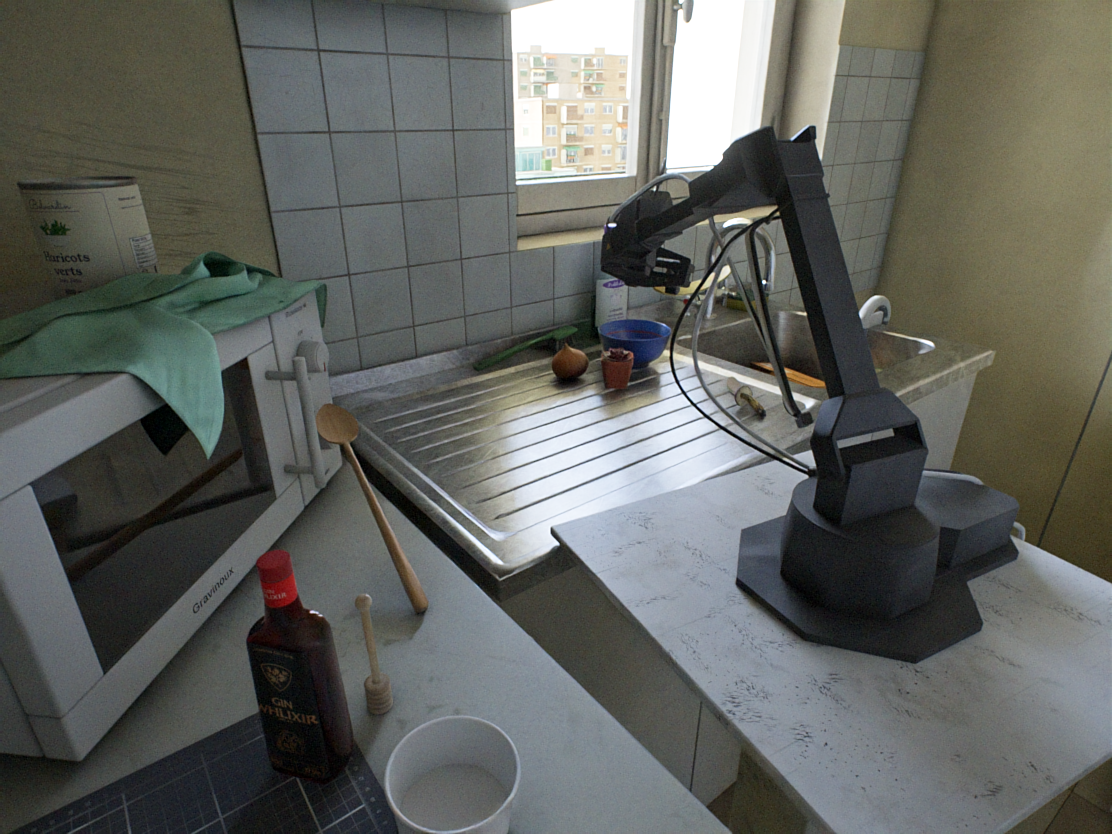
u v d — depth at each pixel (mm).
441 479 878
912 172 1995
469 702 529
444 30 1051
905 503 597
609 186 1527
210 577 602
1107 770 1443
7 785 470
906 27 1799
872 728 480
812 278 587
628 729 979
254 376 655
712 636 567
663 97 1515
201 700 535
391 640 593
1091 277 1721
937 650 546
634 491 830
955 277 1975
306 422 688
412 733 446
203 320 612
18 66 777
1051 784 440
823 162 1768
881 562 553
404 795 446
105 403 472
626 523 728
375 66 1006
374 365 1170
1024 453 1949
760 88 1740
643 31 1443
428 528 799
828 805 427
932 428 1311
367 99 1015
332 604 639
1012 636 564
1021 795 433
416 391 1152
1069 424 1842
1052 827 1329
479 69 1107
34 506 420
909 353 1407
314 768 450
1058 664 535
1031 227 1795
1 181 801
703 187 660
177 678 557
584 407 1094
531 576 703
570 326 1365
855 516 577
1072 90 1658
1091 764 455
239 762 479
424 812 436
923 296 2060
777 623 581
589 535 708
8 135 791
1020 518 2004
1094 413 1791
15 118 790
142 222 677
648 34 1452
